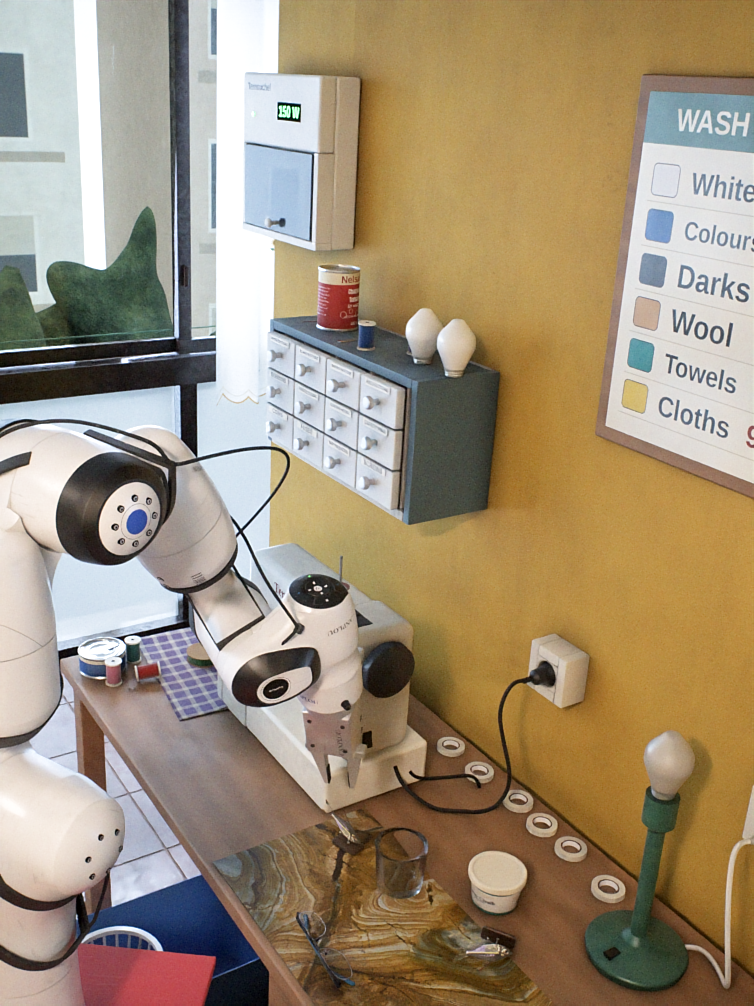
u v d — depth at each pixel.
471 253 1.722
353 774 1.487
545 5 1.501
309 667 1.279
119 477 0.936
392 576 2.076
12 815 0.999
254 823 1.624
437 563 1.939
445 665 1.968
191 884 2.241
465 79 1.669
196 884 2.249
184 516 1.073
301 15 2.042
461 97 1.684
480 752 1.828
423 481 1.692
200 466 1.098
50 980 1.099
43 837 0.983
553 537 1.660
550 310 1.587
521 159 1.590
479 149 1.667
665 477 1.447
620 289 1.446
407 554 2.019
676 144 1.330
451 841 1.608
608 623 1.585
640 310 1.422
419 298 1.861
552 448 1.630
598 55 1.433
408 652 1.604
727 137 1.266
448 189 1.747
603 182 1.460
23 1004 1.092
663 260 1.376
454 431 1.693
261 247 3.335
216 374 3.343
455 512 1.751
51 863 0.979
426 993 1.334
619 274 1.444
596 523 1.574
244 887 1.492
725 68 1.270
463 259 1.742
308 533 2.343
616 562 1.552
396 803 1.687
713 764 1.454
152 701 1.924
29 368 3.177
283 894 1.483
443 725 1.899
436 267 1.806
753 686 1.376
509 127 1.601
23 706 0.978
